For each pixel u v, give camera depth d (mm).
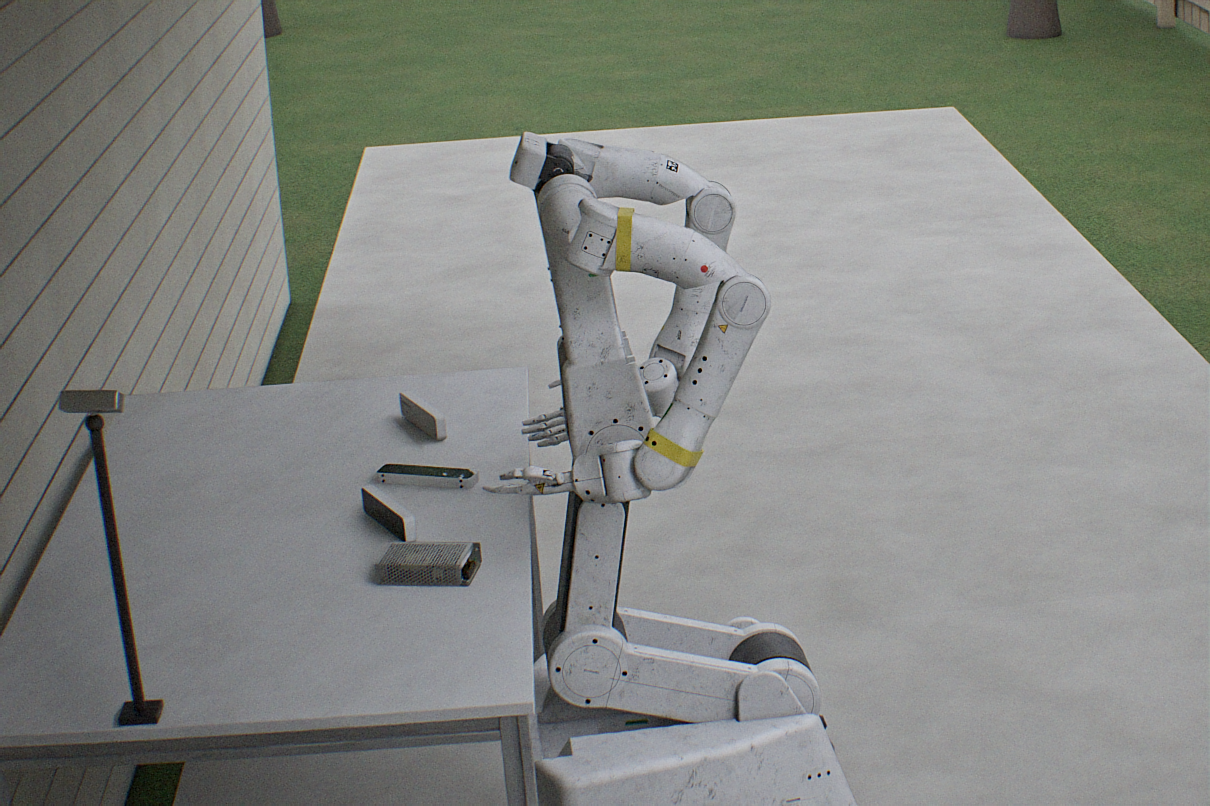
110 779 4268
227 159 6688
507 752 3137
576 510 3818
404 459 4106
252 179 7236
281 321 7741
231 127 6819
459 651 3280
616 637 3852
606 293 3729
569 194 3536
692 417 3511
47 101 4232
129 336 4924
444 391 4491
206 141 6286
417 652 3280
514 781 3151
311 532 3761
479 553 3607
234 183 6807
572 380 3709
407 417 4320
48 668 3234
